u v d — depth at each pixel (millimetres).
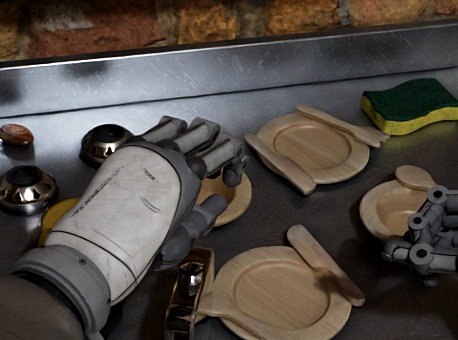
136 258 510
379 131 988
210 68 1042
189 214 598
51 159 948
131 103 1044
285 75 1079
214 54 1030
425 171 903
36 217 870
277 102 1061
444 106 1028
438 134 1021
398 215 889
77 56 993
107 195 525
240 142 580
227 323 754
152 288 799
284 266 822
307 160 960
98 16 1018
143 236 513
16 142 955
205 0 1049
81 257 495
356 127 993
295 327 763
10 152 955
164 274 814
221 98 1062
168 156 538
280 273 816
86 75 1000
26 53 1035
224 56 1036
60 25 1009
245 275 809
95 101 1027
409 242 640
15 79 978
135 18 1036
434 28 1096
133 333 754
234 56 1040
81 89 1011
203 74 1044
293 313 776
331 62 1086
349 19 1123
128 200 521
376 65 1109
